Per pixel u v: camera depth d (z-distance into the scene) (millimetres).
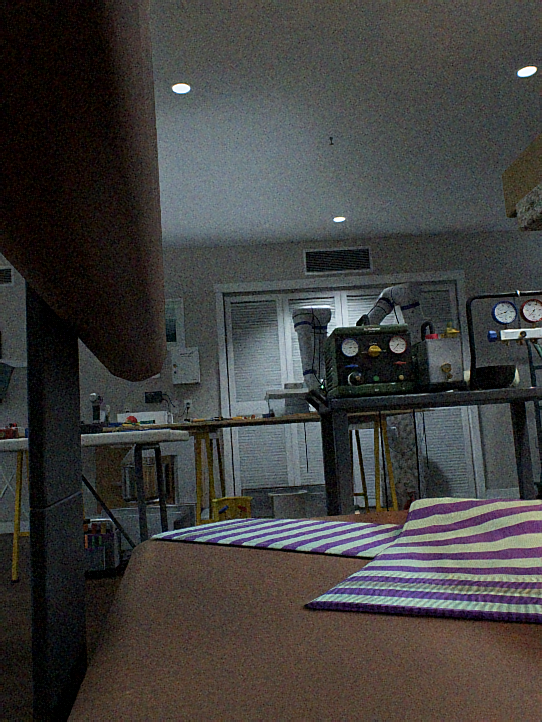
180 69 3178
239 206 5104
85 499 5811
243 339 6068
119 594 246
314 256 6131
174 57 3076
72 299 151
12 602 3059
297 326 4782
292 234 5902
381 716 116
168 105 3510
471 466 5941
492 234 6188
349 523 347
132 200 109
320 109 3658
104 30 76
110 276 139
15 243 113
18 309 6013
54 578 188
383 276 6094
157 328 242
